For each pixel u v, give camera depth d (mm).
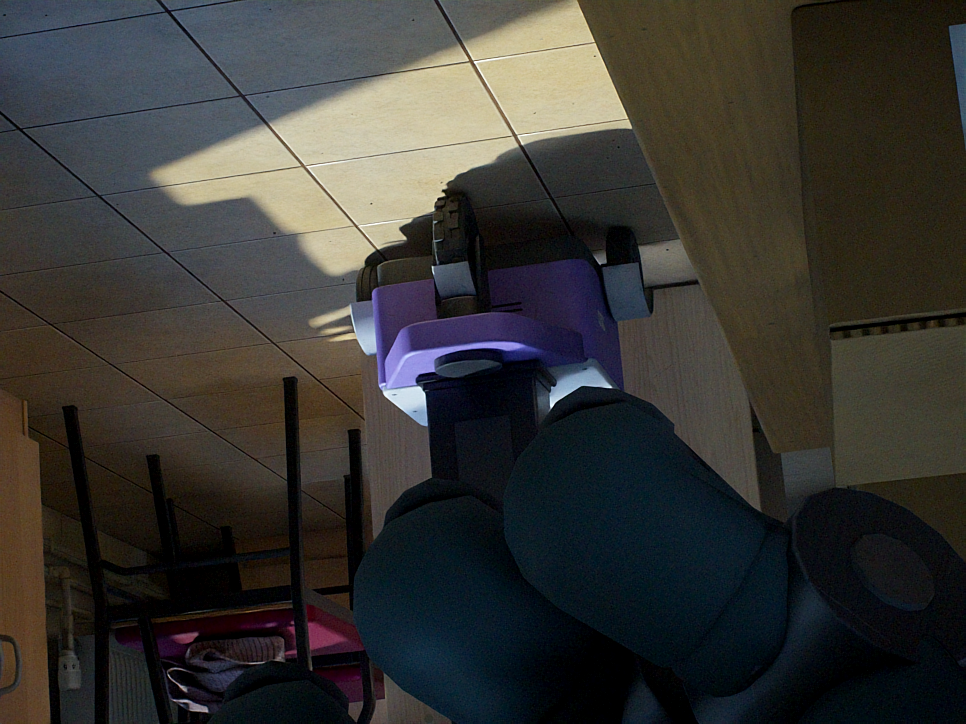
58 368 4407
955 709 177
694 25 827
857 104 806
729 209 1032
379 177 3524
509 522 186
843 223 797
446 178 3554
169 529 5105
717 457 4112
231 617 4549
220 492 5591
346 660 5421
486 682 197
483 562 197
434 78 3160
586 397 190
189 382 4584
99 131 3246
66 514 5685
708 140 944
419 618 196
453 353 3534
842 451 966
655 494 181
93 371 4448
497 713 199
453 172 3530
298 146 3369
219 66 3058
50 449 5026
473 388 3633
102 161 3361
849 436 939
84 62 3008
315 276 3981
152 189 3494
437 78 3161
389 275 3759
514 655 197
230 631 4554
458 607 196
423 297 3729
